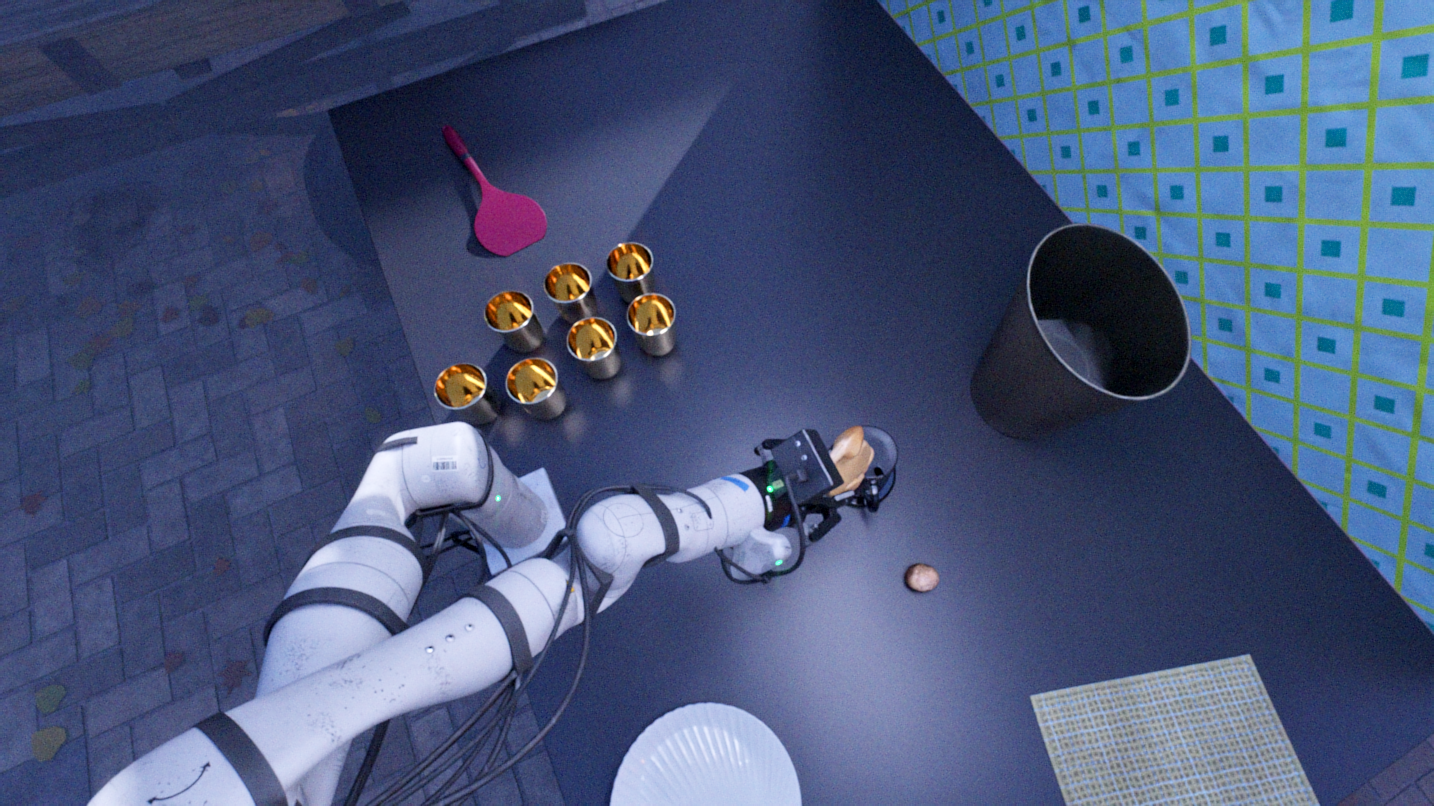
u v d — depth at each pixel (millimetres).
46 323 2102
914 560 1004
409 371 2044
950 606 977
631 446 1074
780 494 692
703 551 649
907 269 1221
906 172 1315
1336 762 898
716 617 967
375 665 423
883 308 1186
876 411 1104
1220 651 954
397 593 535
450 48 1845
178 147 2405
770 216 1268
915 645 954
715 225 1258
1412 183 762
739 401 1109
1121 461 1071
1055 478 1059
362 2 1351
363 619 500
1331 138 816
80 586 1777
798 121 1369
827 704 921
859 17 1501
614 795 851
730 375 1128
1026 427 1015
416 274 1206
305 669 469
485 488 759
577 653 946
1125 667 944
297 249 2226
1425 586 948
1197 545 1017
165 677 1684
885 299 1194
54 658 1700
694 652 947
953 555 1007
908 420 1097
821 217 1268
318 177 1687
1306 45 798
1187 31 919
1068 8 1075
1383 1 717
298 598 490
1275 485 1057
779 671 938
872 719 914
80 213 2280
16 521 1844
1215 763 894
